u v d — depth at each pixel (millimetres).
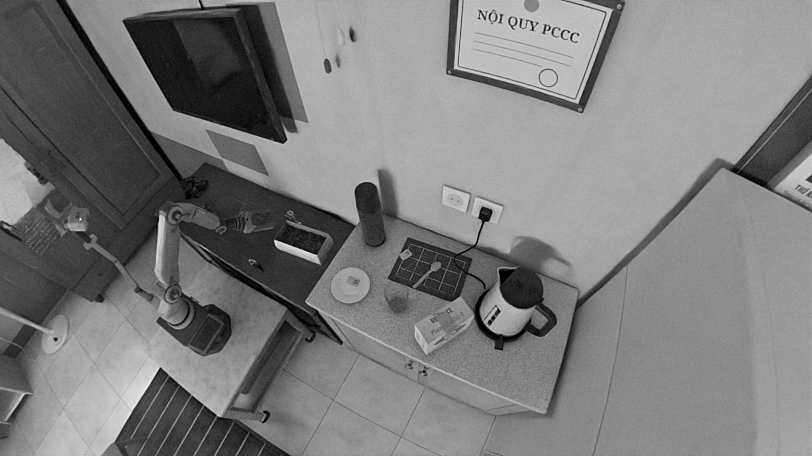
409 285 1024
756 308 280
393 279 1038
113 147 1582
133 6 859
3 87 899
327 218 1416
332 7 614
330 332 1412
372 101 794
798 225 347
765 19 270
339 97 834
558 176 705
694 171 507
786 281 295
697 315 385
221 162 1585
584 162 639
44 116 1130
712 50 346
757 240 336
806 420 196
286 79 864
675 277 486
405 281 1033
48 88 1098
